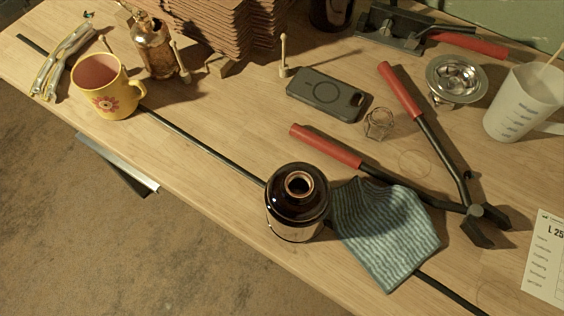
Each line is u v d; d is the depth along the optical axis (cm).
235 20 63.7
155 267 139.8
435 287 54.6
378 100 71.4
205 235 145.6
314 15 78.4
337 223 58.6
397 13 74.4
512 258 56.6
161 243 144.2
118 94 64.2
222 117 69.8
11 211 151.0
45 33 81.1
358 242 57.6
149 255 142.0
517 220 59.5
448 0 83.0
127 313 131.9
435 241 56.7
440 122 68.8
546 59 76.2
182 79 72.6
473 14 82.2
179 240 144.7
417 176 63.5
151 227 147.3
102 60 65.9
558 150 65.7
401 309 53.3
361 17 76.9
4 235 146.1
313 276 55.7
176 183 63.3
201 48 78.4
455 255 56.9
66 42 75.6
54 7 85.2
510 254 56.9
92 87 68.3
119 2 64.9
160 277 138.0
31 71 75.8
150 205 151.9
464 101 63.1
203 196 62.1
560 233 58.4
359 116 69.6
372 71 74.9
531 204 60.8
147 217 149.4
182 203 152.2
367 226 56.9
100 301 133.9
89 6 85.2
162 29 65.8
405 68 75.2
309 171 50.9
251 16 66.9
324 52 77.5
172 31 80.9
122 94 65.1
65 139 167.6
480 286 54.7
